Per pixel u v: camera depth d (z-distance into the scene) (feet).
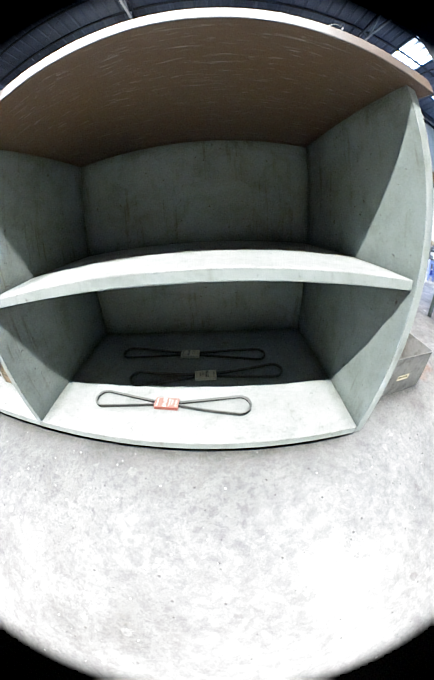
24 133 0.586
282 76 0.540
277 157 1.814
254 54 0.366
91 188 1.963
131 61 0.350
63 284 0.871
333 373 1.877
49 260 1.655
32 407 1.385
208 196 2.103
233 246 1.670
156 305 2.798
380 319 1.167
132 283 0.879
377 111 0.513
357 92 0.462
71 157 1.405
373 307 1.239
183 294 2.720
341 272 0.832
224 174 1.962
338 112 0.798
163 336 2.884
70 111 0.631
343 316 1.681
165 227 2.288
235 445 1.431
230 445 1.431
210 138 1.681
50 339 1.745
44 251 1.556
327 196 1.607
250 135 1.581
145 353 2.521
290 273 0.849
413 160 0.500
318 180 1.687
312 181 1.822
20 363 1.308
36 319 1.537
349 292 1.550
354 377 1.501
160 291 2.699
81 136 1.057
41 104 0.397
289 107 0.919
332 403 1.658
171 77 0.581
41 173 1.186
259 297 2.726
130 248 2.405
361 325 1.407
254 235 2.329
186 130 1.439
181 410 1.722
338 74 0.363
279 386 1.926
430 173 0.453
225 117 1.199
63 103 0.506
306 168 1.851
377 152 0.747
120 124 1.078
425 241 0.662
